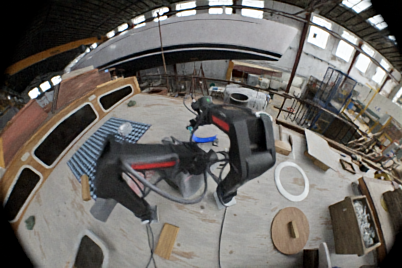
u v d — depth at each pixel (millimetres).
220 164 634
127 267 228
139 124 904
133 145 202
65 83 511
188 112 1027
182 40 4522
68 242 194
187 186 521
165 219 420
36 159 314
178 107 1103
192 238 368
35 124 308
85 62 4722
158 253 296
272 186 529
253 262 277
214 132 829
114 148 159
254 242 342
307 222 348
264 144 224
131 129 848
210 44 4852
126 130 793
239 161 182
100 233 302
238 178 198
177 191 524
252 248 323
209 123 378
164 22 3526
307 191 471
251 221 413
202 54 5620
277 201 466
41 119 359
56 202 312
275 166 618
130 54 4840
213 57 5910
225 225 409
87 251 212
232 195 439
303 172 563
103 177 135
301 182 522
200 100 449
